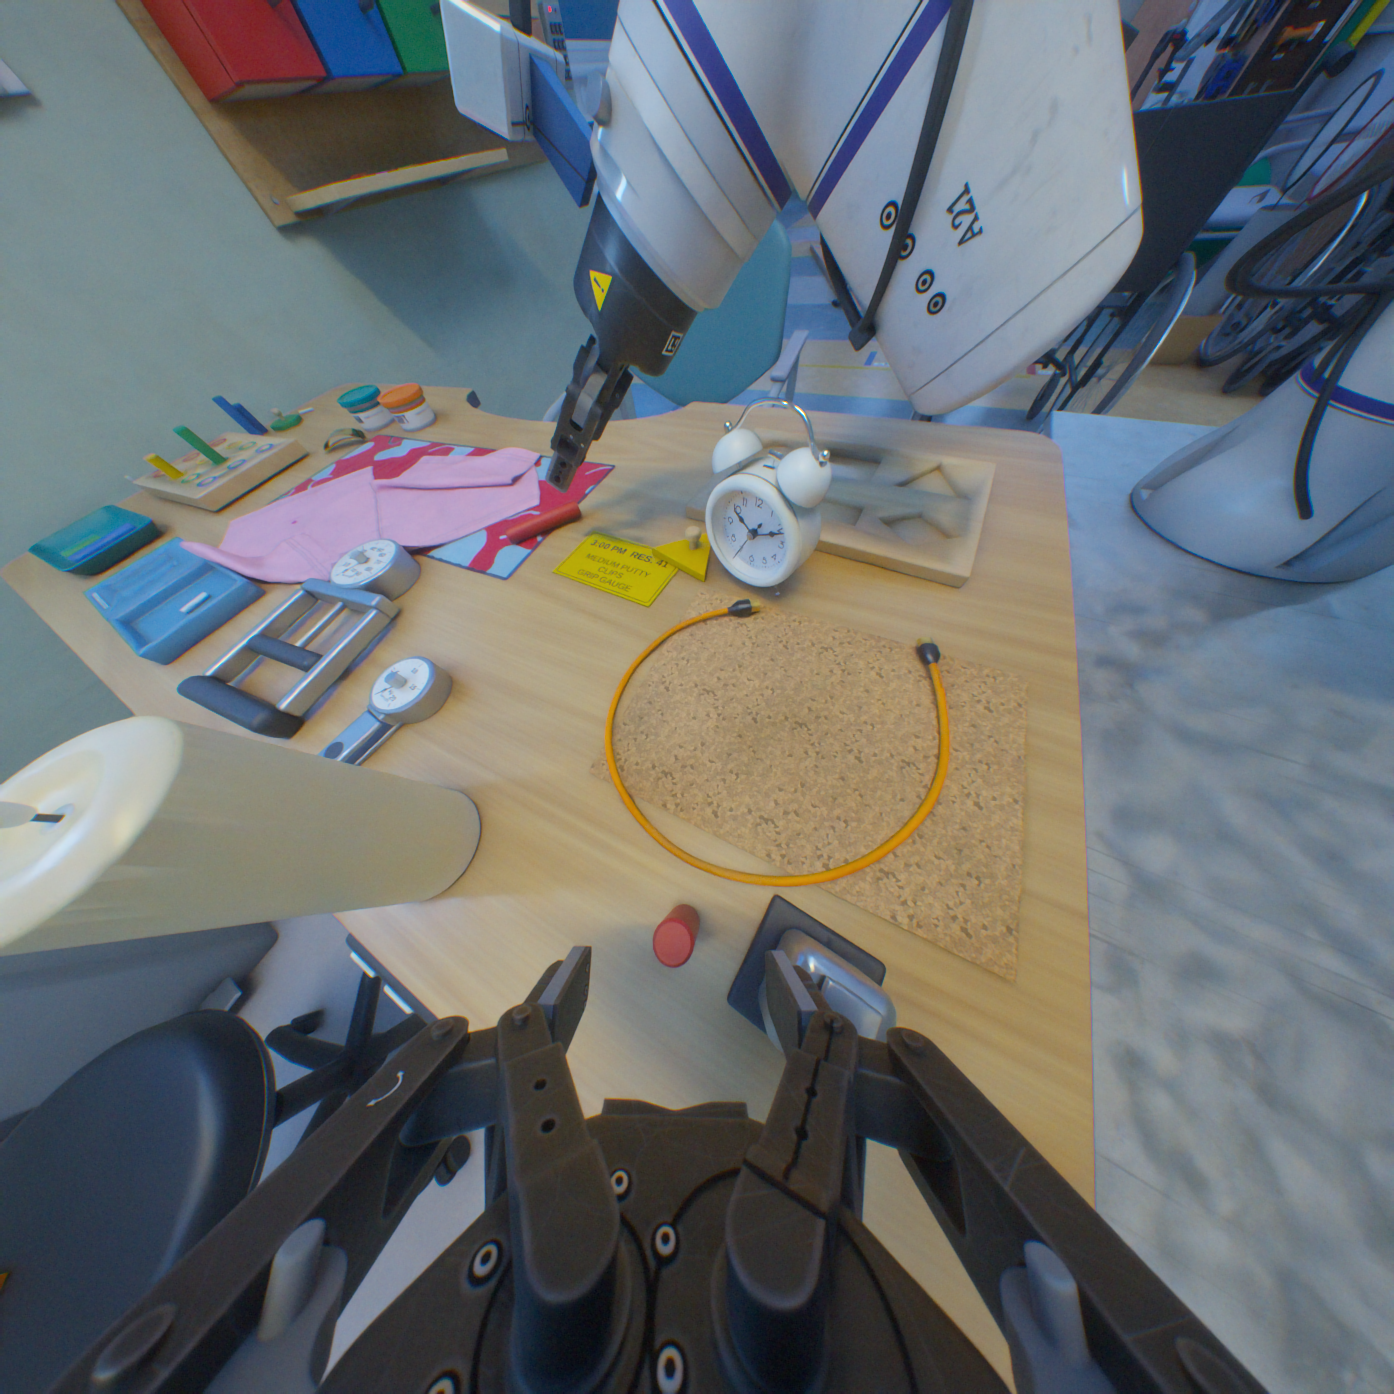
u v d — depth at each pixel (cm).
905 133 12.4
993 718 21.2
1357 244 127.6
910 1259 12.0
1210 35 215.7
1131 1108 15.5
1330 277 152.9
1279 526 26.6
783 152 14.2
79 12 45.3
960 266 14.6
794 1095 6.1
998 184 12.7
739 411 46.7
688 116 13.1
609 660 27.6
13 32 42.6
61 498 56.5
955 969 15.9
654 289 18.3
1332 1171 13.9
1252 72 187.5
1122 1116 15.4
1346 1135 14.3
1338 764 21.3
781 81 12.4
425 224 84.2
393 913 20.0
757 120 13.2
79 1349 29.8
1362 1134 14.2
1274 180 200.9
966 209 13.3
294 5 52.7
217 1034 43.3
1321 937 17.5
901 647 24.6
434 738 25.9
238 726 28.9
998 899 16.7
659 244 16.2
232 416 62.3
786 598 28.7
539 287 114.4
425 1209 62.1
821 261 352.9
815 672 24.4
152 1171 35.3
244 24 49.3
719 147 13.7
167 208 55.6
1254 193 176.9
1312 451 24.6
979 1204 5.4
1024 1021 14.7
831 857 18.5
